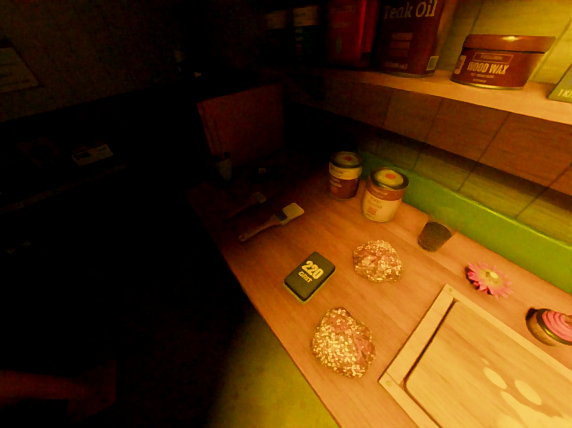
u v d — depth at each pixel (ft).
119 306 4.147
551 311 1.035
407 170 1.876
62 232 5.126
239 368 3.289
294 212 1.923
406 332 1.161
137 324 3.864
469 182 1.521
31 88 3.602
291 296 1.381
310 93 2.195
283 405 2.901
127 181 4.428
